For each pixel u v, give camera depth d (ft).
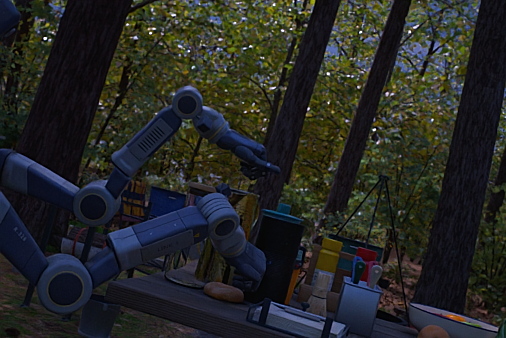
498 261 49.056
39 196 4.899
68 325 13.167
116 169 4.868
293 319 4.298
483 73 26.443
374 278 4.938
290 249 4.998
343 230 46.375
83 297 3.830
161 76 126.308
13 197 22.314
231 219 4.140
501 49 26.441
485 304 48.749
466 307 45.194
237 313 4.477
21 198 22.370
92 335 12.709
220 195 4.243
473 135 26.238
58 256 3.945
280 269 4.973
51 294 3.758
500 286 48.033
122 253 3.919
